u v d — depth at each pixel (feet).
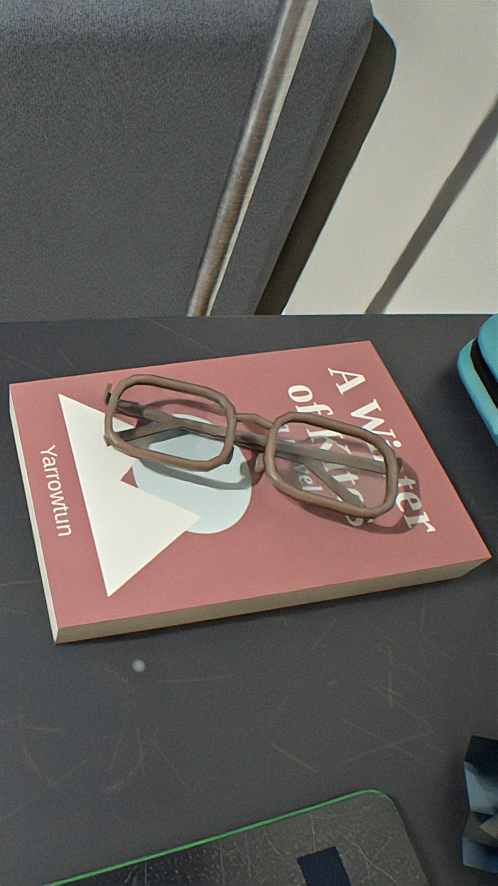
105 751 0.855
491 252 1.551
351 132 2.152
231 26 1.724
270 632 0.931
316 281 2.470
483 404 1.082
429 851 0.784
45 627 0.942
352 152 2.155
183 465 0.903
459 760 0.836
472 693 0.880
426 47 1.726
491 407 1.071
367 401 1.040
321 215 2.400
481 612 0.938
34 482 0.974
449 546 0.908
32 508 0.979
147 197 2.202
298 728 0.864
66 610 0.873
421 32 1.740
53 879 0.782
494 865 0.750
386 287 2.012
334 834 0.773
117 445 0.925
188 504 0.950
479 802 0.780
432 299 1.791
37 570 0.987
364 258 2.127
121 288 2.572
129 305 2.655
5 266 2.459
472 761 0.818
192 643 0.926
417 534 0.919
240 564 0.901
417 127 1.800
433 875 0.770
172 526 0.933
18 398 1.054
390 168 1.947
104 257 2.432
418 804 0.811
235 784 0.831
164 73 1.829
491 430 1.066
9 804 0.825
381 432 1.009
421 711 0.870
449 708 0.871
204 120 1.957
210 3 1.700
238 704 0.882
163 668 0.909
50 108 1.918
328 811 0.787
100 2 1.700
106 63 1.802
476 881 0.765
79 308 2.664
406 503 0.944
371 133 2.034
